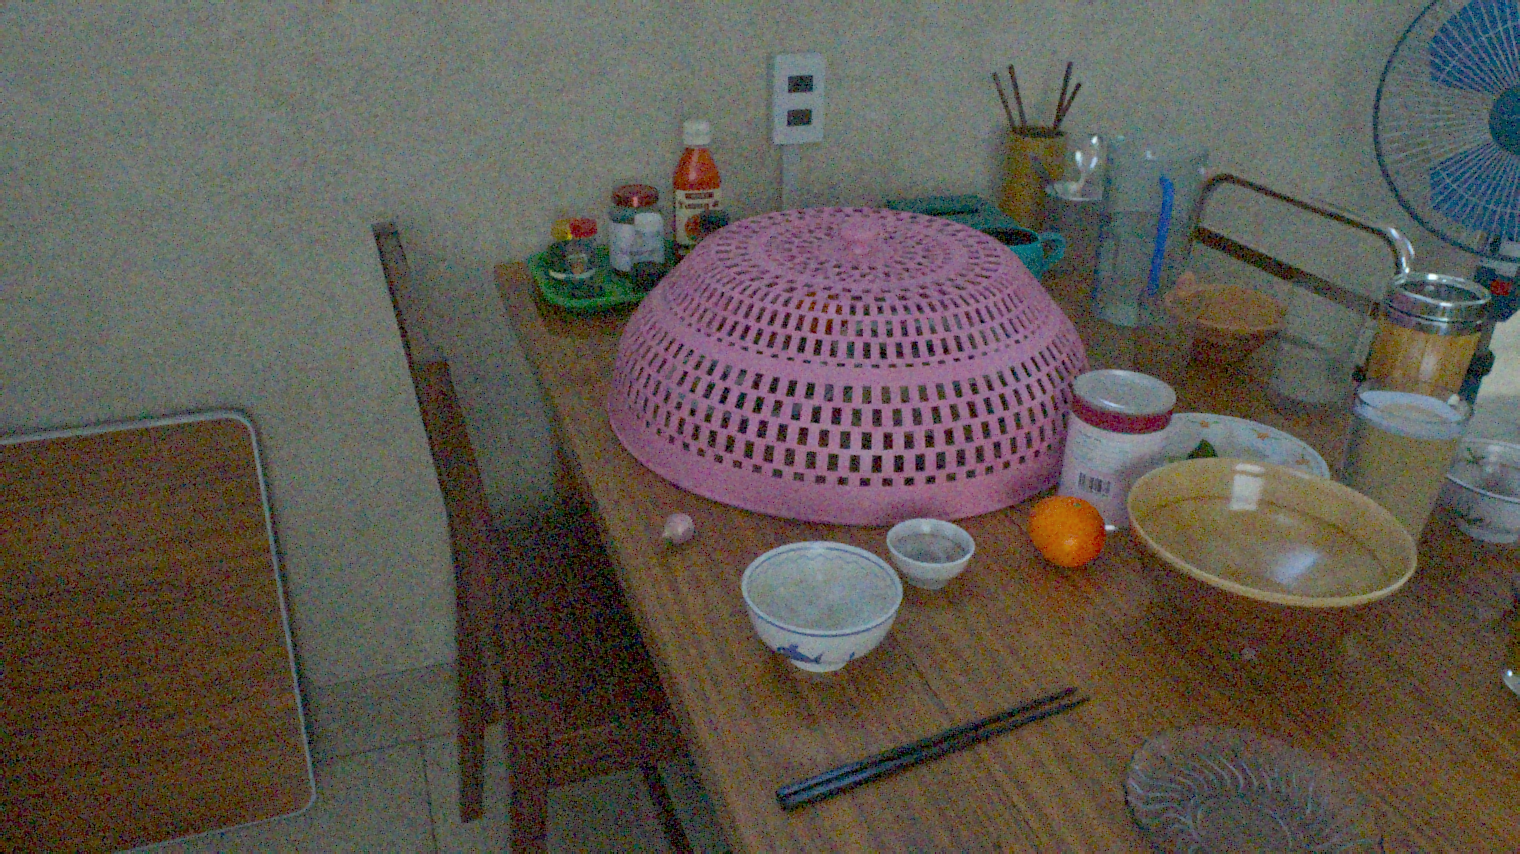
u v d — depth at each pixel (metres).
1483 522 1.020
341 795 1.779
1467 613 0.952
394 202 1.570
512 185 1.610
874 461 1.150
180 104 1.440
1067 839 0.734
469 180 1.589
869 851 0.722
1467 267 2.267
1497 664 0.895
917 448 1.034
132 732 1.632
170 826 1.683
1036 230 1.733
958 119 1.786
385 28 1.477
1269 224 2.067
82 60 1.389
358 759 1.846
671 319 1.144
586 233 1.446
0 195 1.420
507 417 1.753
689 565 0.989
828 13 1.652
